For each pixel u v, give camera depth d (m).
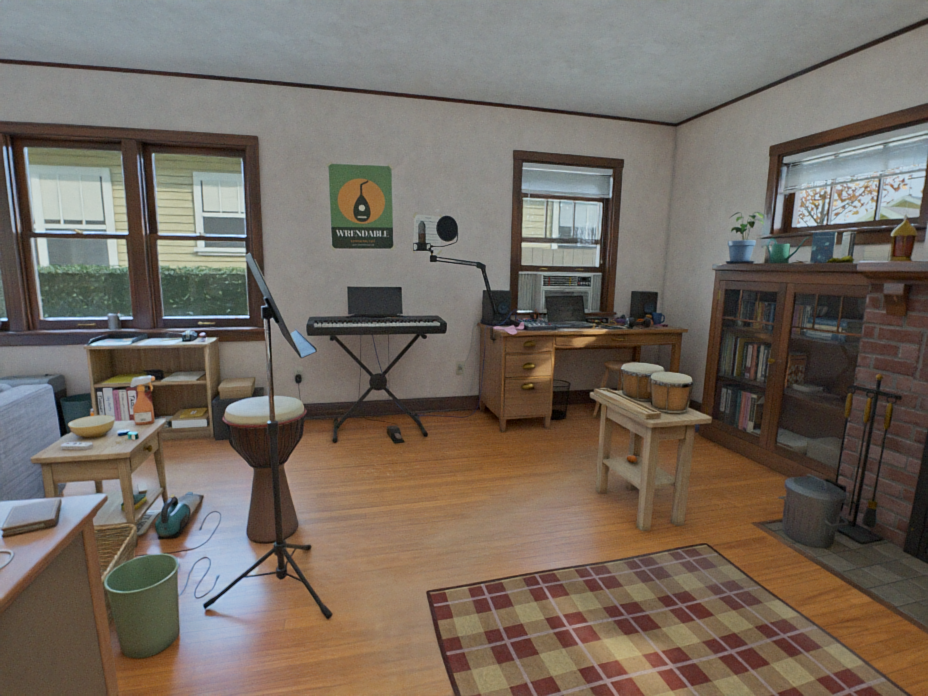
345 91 3.369
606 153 3.930
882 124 2.449
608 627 1.549
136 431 2.098
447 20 2.421
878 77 2.477
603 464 2.479
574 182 3.936
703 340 3.815
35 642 0.846
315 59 2.898
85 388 3.280
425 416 3.795
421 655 1.432
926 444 1.888
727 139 3.507
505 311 3.645
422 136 3.553
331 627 1.538
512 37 2.590
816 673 1.361
